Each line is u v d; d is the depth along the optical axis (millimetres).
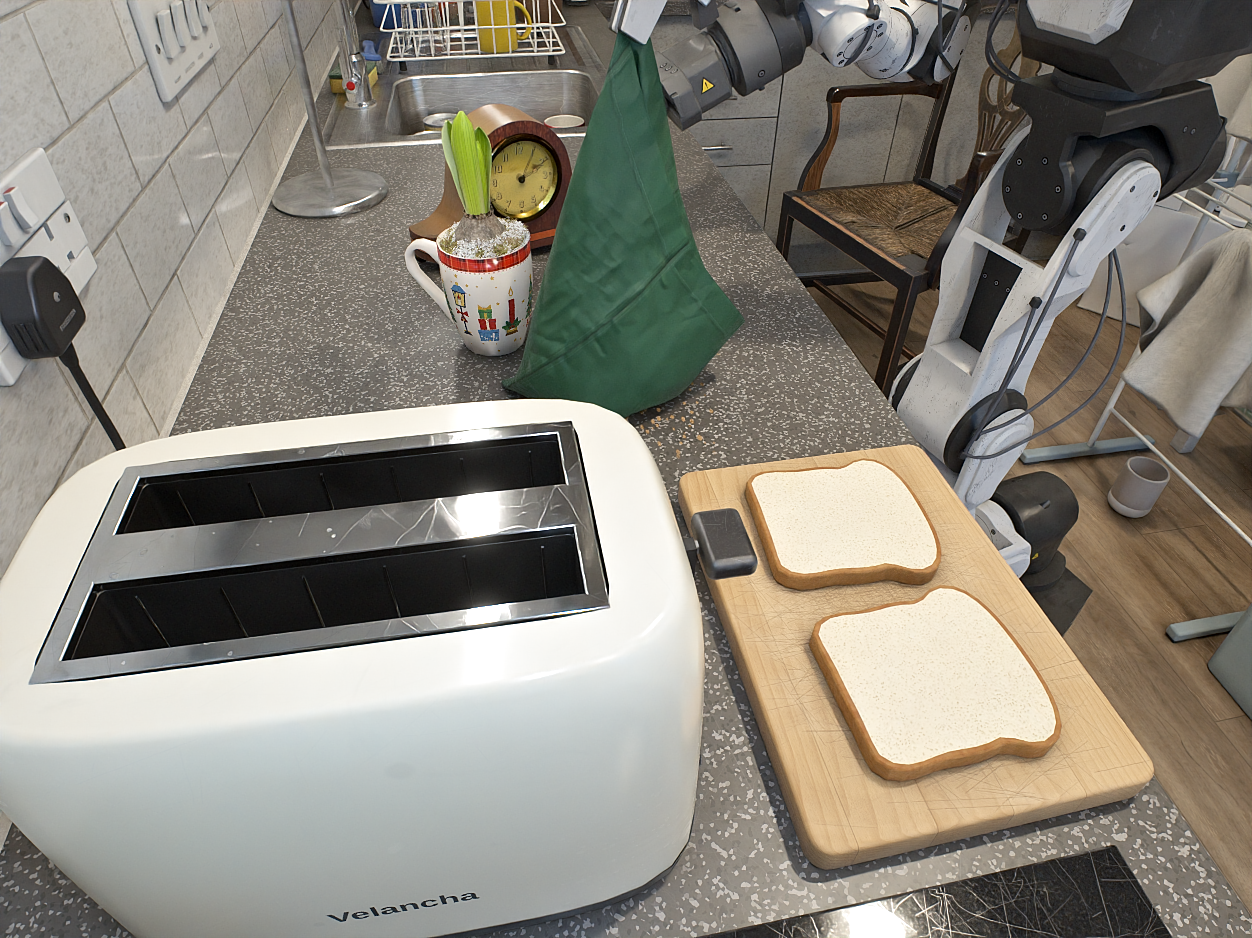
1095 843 384
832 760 395
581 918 357
